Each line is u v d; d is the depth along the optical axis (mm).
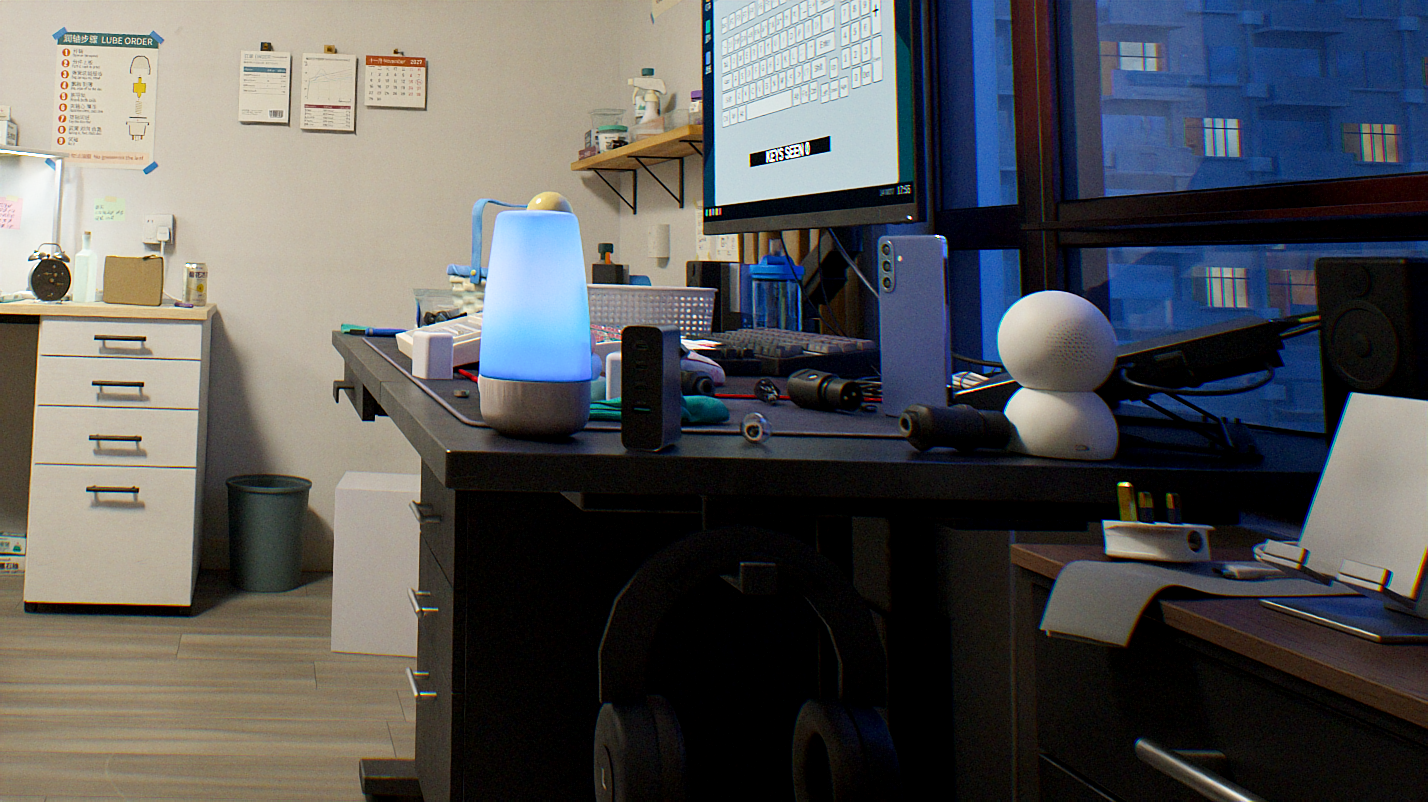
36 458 3227
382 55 3962
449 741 1754
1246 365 975
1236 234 1534
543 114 3963
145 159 3884
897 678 1035
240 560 3510
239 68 3936
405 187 3914
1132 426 1178
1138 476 905
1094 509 1060
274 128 3917
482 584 1773
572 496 1070
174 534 3220
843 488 894
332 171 3909
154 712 2530
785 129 1816
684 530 1796
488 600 1771
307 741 2403
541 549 1783
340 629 2966
